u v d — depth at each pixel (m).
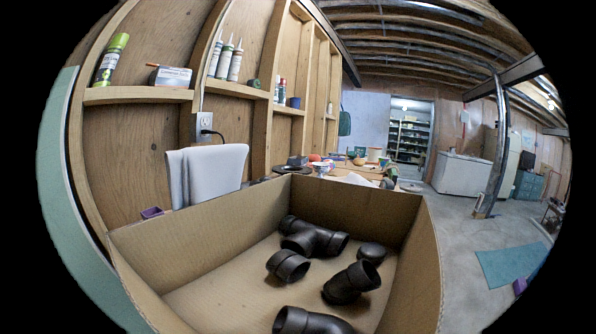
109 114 0.237
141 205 0.381
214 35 0.377
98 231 0.168
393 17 0.853
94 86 0.128
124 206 0.318
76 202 0.137
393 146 5.749
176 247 0.157
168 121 0.445
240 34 0.561
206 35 0.374
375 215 0.310
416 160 5.197
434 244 0.126
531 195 1.292
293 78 1.090
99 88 0.141
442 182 2.406
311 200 0.370
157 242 0.133
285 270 0.194
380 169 1.046
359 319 0.124
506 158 1.126
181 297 0.125
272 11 0.644
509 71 0.590
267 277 0.216
